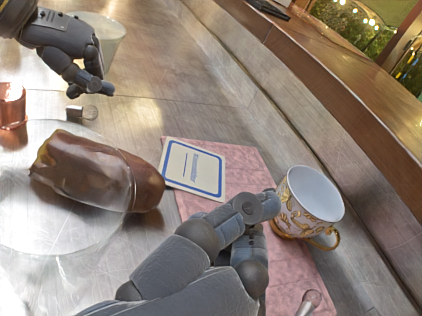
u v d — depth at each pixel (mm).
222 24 693
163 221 329
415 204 267
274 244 358
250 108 591
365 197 380
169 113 486
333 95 366
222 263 174
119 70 529
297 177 382
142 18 782
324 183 373
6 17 238
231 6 561
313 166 453
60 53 282
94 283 249
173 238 127
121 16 741
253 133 540
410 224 317
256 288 118
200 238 128
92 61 303
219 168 421
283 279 323
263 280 120
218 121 524
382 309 329
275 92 544
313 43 474
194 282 114
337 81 359
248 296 118
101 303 106
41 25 267
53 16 279
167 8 943
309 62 399
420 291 298
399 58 2003
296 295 312
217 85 630
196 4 806
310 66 398
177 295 108
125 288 112
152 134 431
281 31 445
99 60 309
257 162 471
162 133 442
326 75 374
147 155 396
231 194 396
